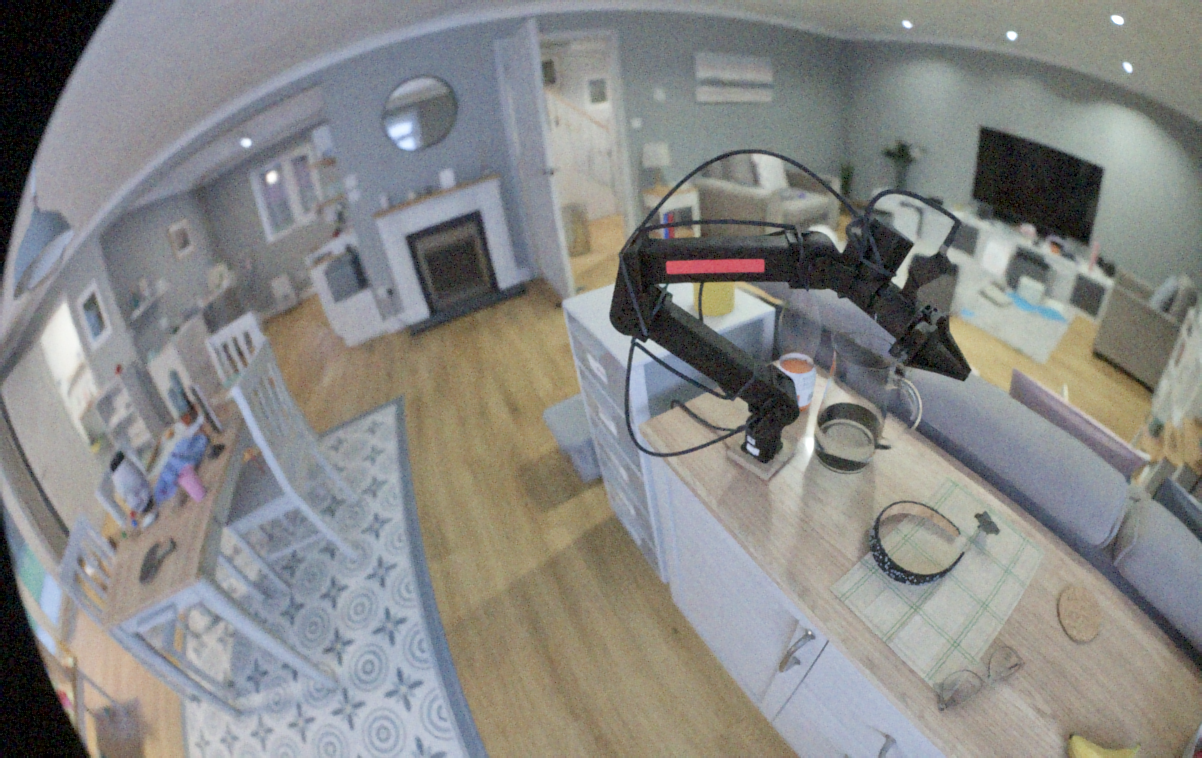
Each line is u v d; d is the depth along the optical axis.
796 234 0.522
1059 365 2.213
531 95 2.242
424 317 3.113
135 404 1.439
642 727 1.002
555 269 3.123
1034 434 0.589
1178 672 0.231
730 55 3.410
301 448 1.324
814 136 4.525
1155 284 2.154
